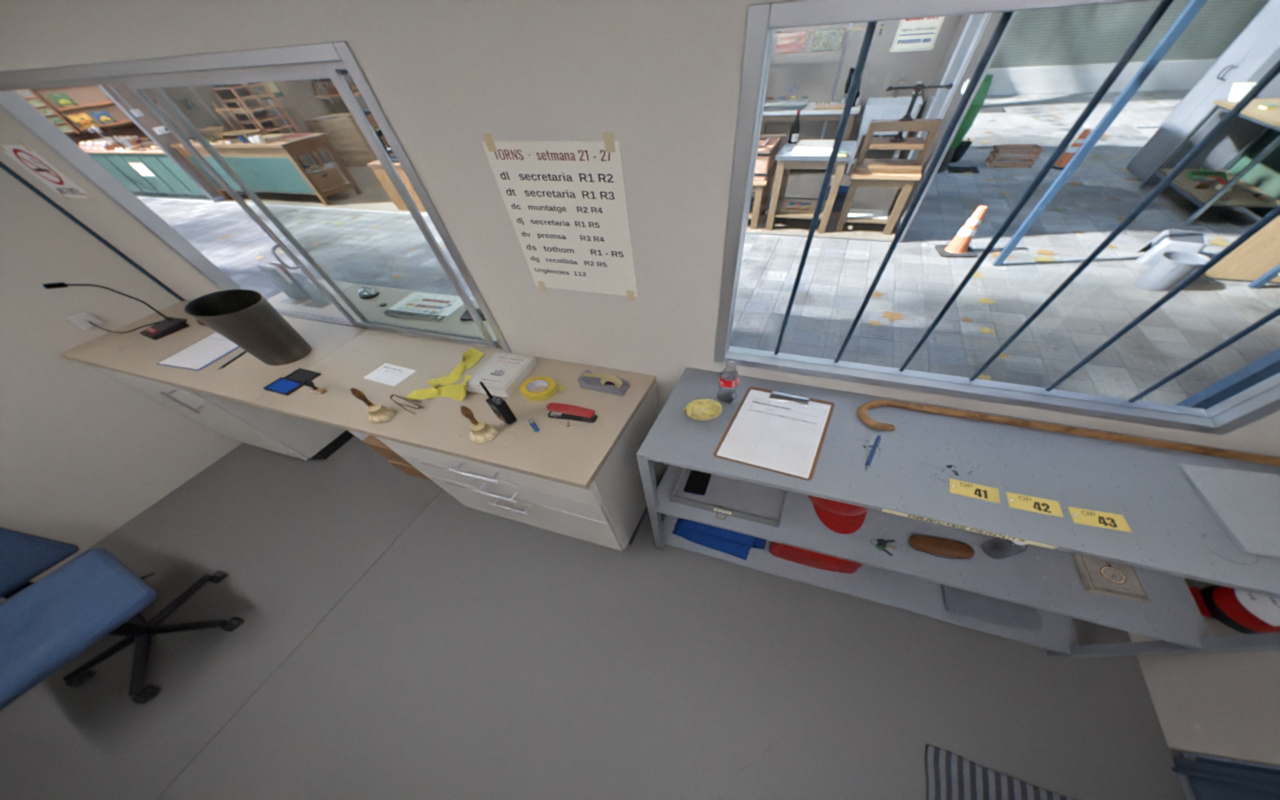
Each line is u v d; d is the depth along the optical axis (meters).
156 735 1.425
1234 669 1.145
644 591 1.672
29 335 1.658
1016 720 1.305
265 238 5.074
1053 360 2.522
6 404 1.656
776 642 1.507
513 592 1.703
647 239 0.940
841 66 4.920
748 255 3.850
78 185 1.463
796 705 1.369
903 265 3.515
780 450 1.016
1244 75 3.690
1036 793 1.179
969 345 2.679
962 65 3.293
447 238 1.123
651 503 1.330
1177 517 0.831
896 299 3.136
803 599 1.609
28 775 1.368
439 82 0.787
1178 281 2.897
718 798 1.220
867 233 4.031
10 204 1.534
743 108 0.671
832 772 1.245
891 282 3.323
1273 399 0.814
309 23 0.768
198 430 2.246
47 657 1.236
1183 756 1.224
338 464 2.282
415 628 1.626
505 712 1.408
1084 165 5.048
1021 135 6.200
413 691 1.470
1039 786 1.195
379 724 1.406
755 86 0.642
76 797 1.319
